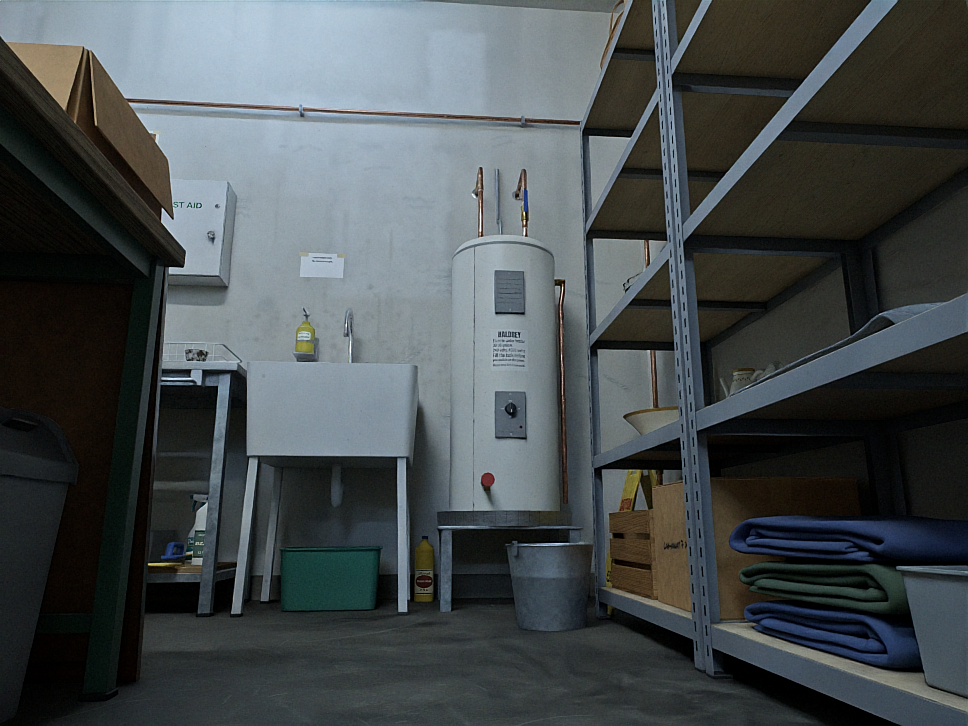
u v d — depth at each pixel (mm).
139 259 1336
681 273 1589
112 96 1208
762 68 1717
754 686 1310
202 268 3094
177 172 3348
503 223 3436
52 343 1427
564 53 3695
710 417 1416
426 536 2927
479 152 3515
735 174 1322
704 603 1422
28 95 892
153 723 1064
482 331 2809
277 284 3262
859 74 1057
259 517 3013
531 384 2766
